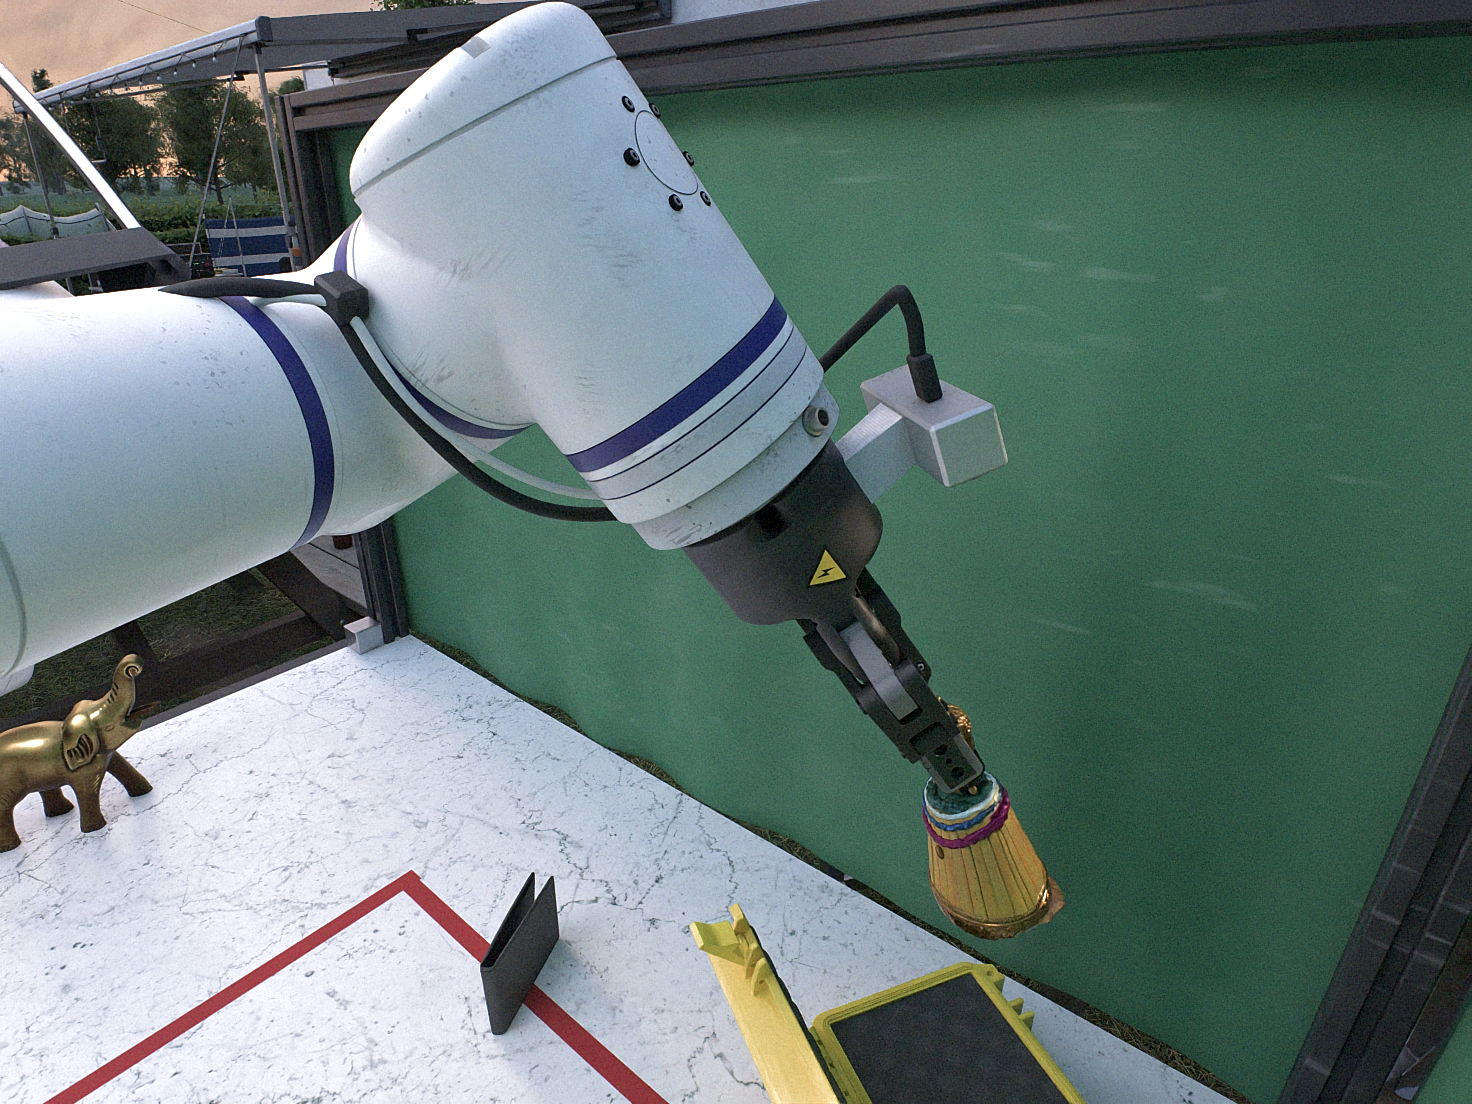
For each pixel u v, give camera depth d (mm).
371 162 246
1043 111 487
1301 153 418
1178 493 507
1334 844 509
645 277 259
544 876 804
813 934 740
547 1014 666
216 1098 598
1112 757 589
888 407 339
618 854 832
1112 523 534
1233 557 501
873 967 708
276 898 776
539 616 1023
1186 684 542
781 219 628
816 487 310
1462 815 421
